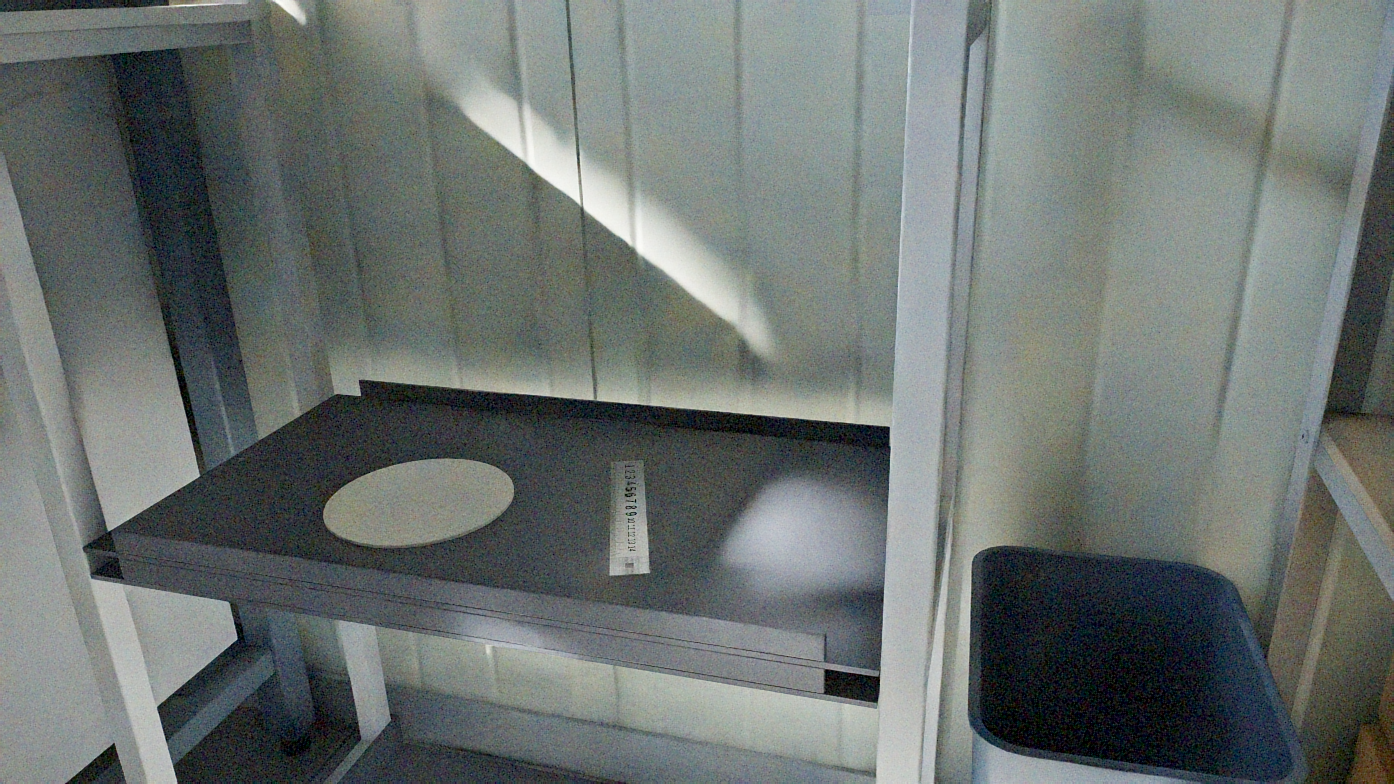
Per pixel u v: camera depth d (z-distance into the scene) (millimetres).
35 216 836
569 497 775
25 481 847
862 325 855
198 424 1017
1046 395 831
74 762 917
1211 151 732
